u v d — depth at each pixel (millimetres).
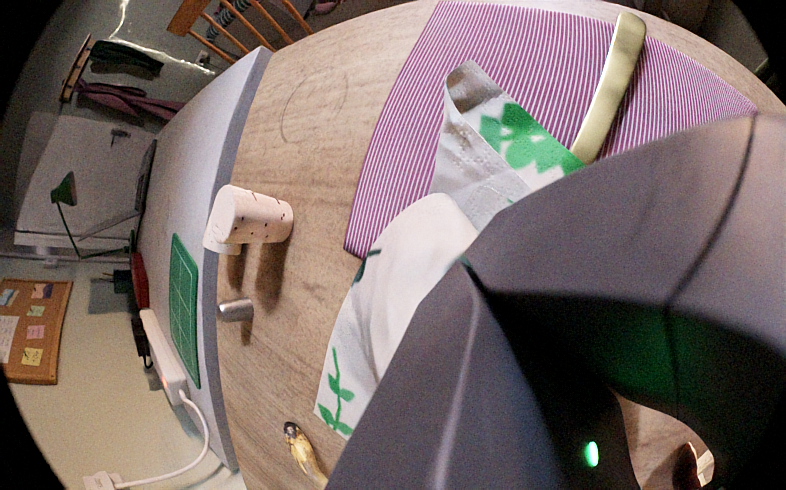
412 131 102
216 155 201
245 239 112
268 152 153
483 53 88
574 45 69
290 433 122
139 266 430
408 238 80
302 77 144
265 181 151
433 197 86
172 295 261
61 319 218
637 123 60
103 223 436
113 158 996
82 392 142
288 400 136
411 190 102
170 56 1182
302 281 129
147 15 737
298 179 135
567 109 73
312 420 126
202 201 209
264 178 152
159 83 1213
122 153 1058
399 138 105
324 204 124
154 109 1197
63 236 680
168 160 339
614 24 56
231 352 172
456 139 78
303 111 139
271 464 154
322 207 125
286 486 147
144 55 917
